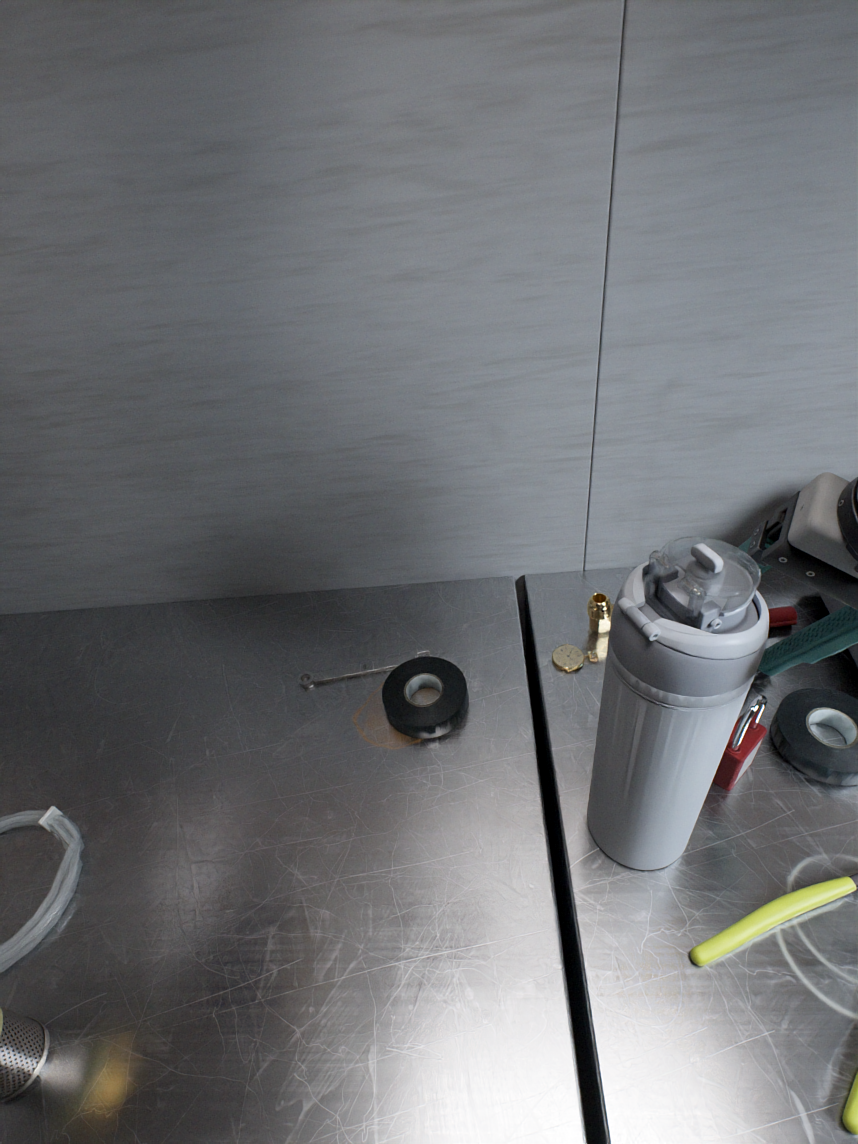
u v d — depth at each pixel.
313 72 0.375
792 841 0.426
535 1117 0.336
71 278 0.460
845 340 0.484
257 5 0.355
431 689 0.560
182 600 0.699
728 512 0.602
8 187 0.420
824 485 0.293
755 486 0.581
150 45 0.368
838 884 0.390
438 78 0.376
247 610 0.670
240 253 0.446
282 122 0.393
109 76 0.378
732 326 0.478
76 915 0.447
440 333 0.485
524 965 0.390
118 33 0.364
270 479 0.583
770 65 0.370
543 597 0.631
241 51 0.369
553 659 0.563
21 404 0.532
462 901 0.423
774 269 0.449
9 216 0.432
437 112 0.388
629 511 0.603
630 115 0.388
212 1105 0.356
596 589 0.630
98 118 0.392
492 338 0.487
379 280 0.458
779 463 0.563
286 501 0.600
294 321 0.480
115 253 0.447
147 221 0.433
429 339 0.488
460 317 0.476
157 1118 0.355
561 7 0.354
